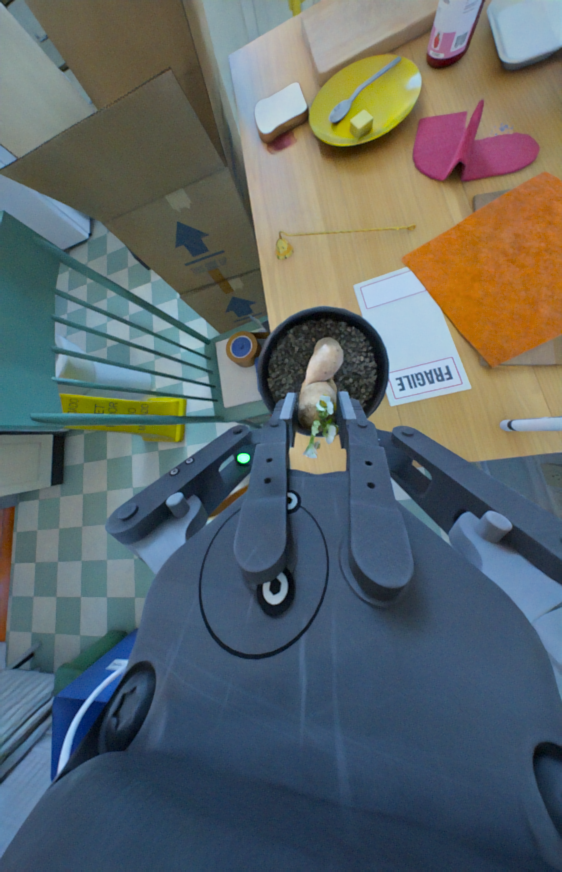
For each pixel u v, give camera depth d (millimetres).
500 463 781
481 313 276
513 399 260
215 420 642
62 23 493
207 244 665
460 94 332
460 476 60
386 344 305
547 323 257
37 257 346
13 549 1420
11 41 457
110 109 324
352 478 57
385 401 295
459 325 283
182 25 508
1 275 305
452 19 304
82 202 483
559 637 502
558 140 289
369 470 59
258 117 408
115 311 1508
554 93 299
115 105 321
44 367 326
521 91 310
